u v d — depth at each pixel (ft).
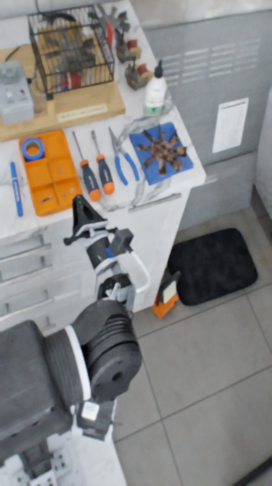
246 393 6.346
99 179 3.814
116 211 4.117
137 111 4.227
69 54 3.938
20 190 3.643
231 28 5.799
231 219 7.644
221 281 6.951
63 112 3.974
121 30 4.695
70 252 4.320
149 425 5.955
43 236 3.926
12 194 3.615
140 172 3.916
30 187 3.584
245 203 7.736
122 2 4.901
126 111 4.205
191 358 6.447
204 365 6.431
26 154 3.713
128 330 2.254
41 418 1.929
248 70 6.302
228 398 6.275
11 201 3.585
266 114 6.937
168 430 5.960
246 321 6.841
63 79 4.039
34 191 3.644
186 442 5.928
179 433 5.965
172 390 6.202
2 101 3.704
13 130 3.796
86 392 2.157
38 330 2.104
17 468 3.928
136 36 4.690
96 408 2.503
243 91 6.476
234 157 7.117
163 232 4.830
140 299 6.075
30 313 4.931
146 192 3.831
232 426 6.113
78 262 4.538
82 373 2.115
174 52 5.637
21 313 4.841
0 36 4.383
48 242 4.029
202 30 5.634
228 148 6.987
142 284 5.720
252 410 6.252
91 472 4.166
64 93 4.075
